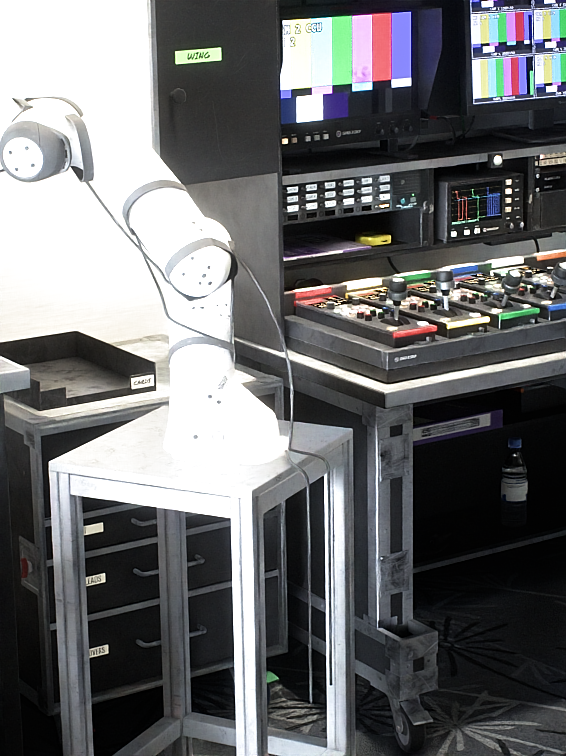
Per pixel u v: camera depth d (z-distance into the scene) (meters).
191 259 3.166
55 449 3.675
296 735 3.654
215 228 3.282
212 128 3.768
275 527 3.994
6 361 3.431
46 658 3.744
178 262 3.171
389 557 3.835
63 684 3.394
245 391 3.334
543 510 4.896
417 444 4.453
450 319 3.844
